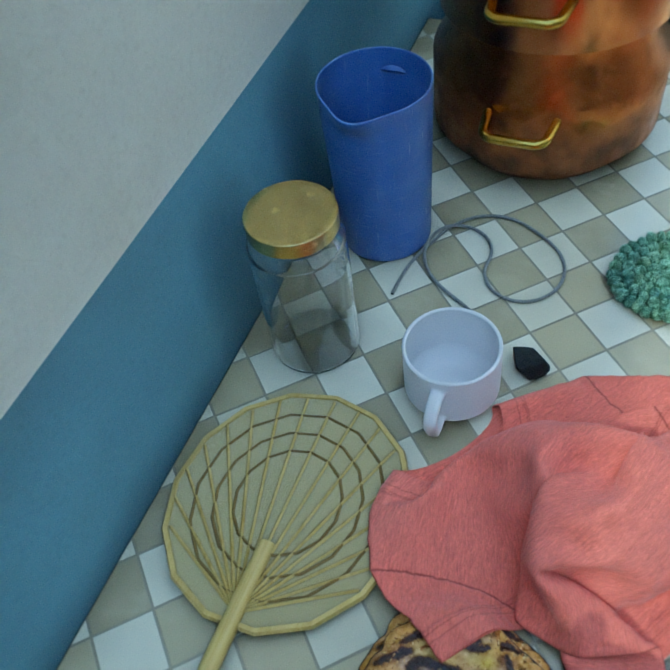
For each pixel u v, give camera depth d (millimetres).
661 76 828
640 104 830
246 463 709
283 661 611
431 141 768
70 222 519
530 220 871
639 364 745
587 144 840
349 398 751
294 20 748
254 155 736
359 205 791
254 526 671
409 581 635
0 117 444
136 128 561
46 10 457
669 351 751
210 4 611
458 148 954
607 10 729
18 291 489
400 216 799
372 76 785
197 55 611
